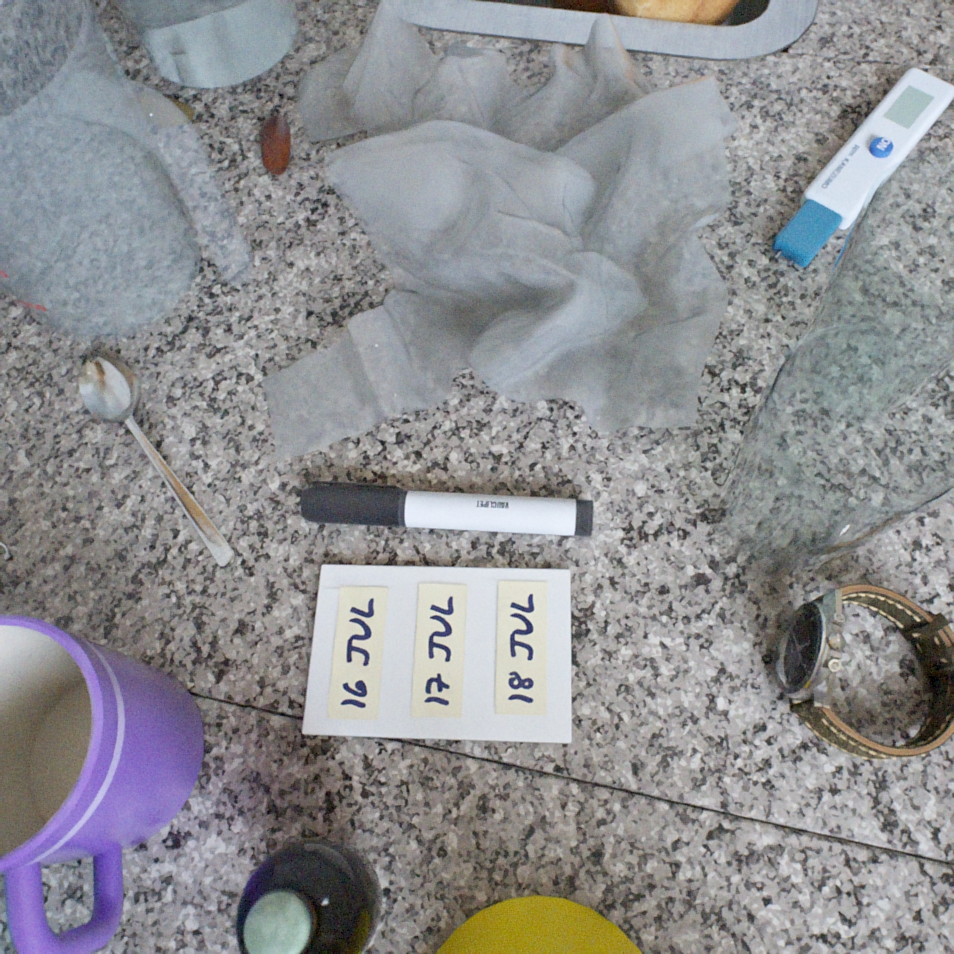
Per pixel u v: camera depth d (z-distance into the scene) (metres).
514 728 0.333
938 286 0.412
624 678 0.344
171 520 0.382
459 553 0.369
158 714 0.299
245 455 0.394
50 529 0.383
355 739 0.340
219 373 0.413
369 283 0.430
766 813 0.321
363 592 0.357
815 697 0.307
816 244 0.411
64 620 0.366
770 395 0.393
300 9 0.515
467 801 0.328
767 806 0.322
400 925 0.312
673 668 0.345
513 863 0.319
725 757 0.330
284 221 0.449
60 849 0.258
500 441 0.390
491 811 0.326
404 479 0.385
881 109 0.442
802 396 0.392
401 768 0.334
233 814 0.331
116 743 0.262
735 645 0.347
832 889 0.310
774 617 0.351
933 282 0.414
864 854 0.314
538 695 0.337
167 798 0.311
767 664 0.344
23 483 0.394
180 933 0.315
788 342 0.404
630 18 0.496
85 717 0.344
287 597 0.365
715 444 0.384
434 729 0.334
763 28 0.487
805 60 0.477
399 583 0.359
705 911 0.309
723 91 0.471
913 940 0.302
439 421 0.396
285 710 0.346
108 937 0.281
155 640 0.360
